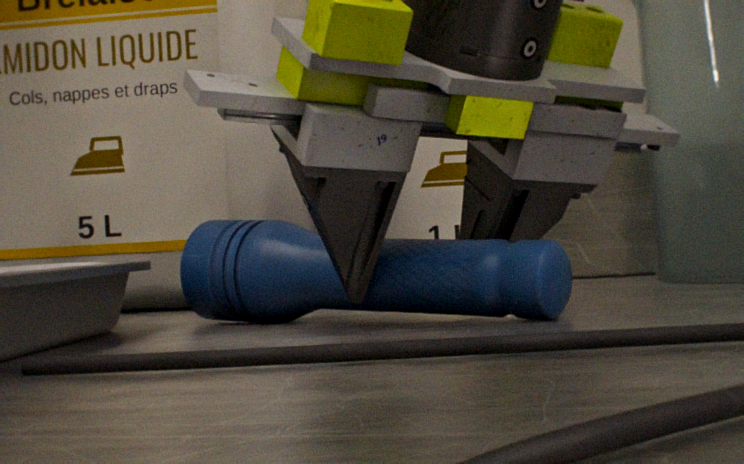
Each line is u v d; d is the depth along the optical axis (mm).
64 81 648
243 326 508
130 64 642
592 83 459
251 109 420
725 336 331
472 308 462
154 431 236
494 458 172
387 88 427
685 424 197
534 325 434
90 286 468
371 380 298
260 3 642
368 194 446
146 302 649
